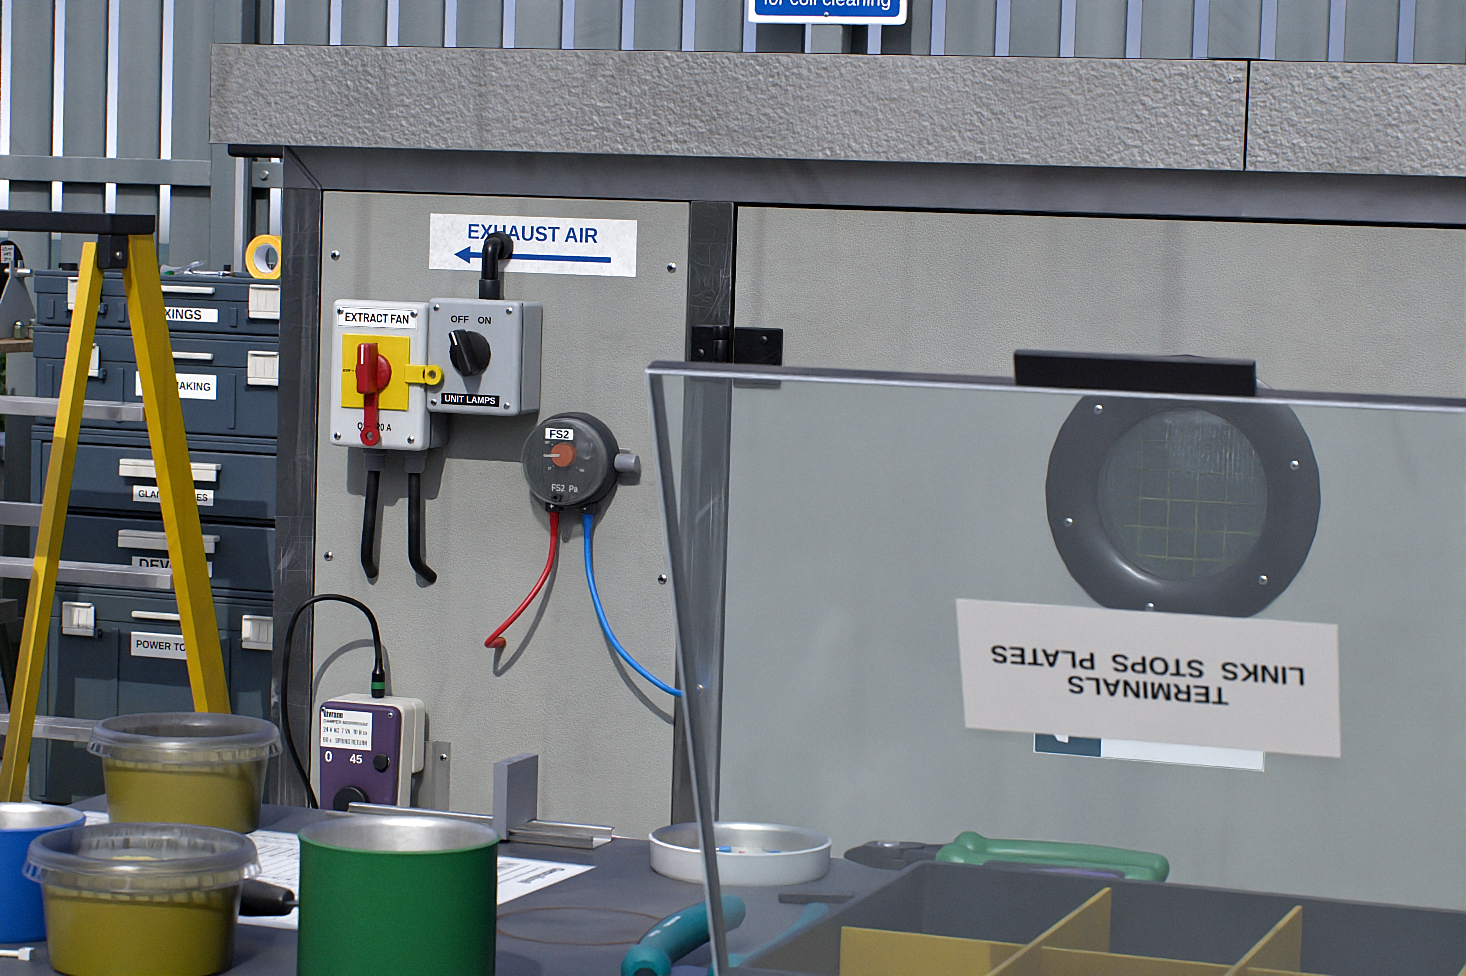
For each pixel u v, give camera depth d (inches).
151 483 234.26
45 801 238.62
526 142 122.59
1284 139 113.88
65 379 199.83
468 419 126.11
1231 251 116.63
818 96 118.98
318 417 128.09
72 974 58.25
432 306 123.70
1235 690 46.72
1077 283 118.43
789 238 121.70
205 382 232.54
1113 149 115.76
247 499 231.99
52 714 237.93
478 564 126.34
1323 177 115.51
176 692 234.71
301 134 125.41
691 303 123.04
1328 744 46.62
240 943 61.46
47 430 236.70
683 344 123.24
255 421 231.53
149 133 272.49
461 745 127.00
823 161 121.13
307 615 128.71
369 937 54.75
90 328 201.26
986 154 117.18
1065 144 116.28
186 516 209.78
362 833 57.45
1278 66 113.80
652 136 121.04
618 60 121.27
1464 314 114.24
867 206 122.35
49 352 236.28
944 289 119.98
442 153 125.80
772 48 255.40
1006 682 47.81
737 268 122.40
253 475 231.74
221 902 58.54
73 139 274.71
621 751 124.96
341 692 128.45
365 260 127.06
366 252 127.02
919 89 117.80
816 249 121.40
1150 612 46.63
